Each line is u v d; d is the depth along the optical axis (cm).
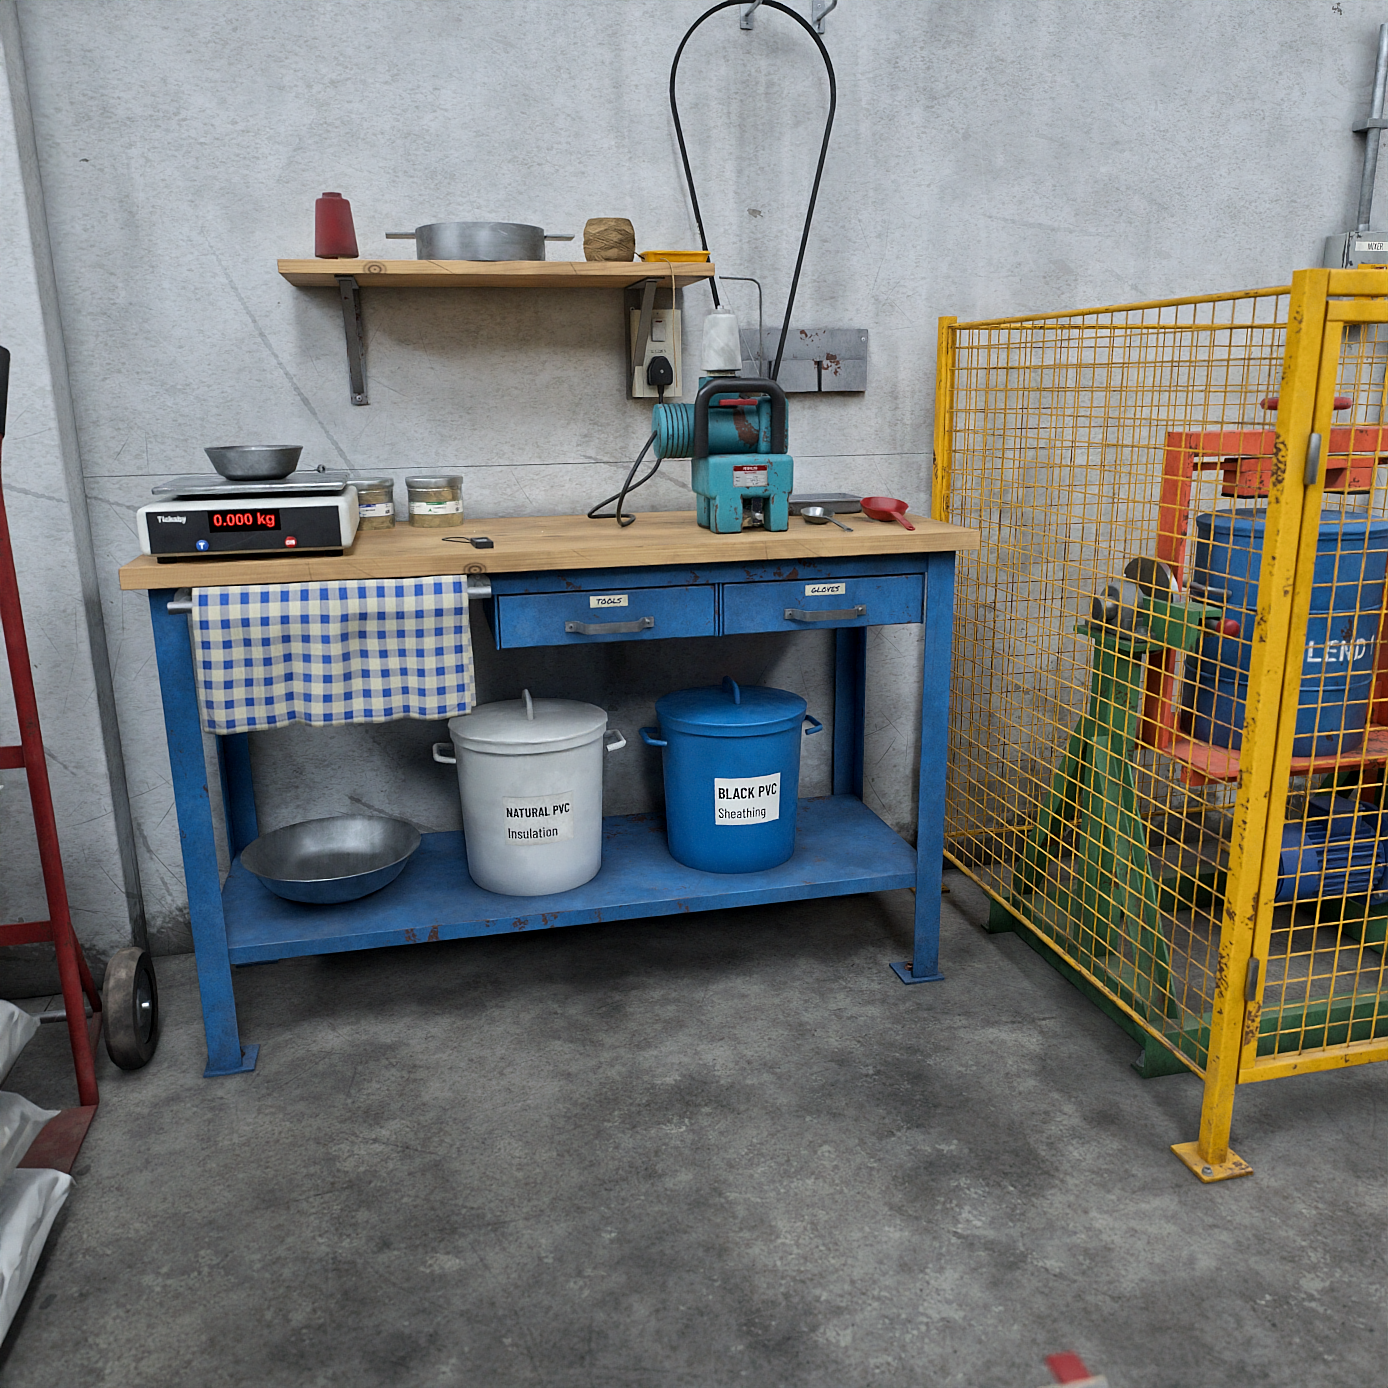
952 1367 136.8
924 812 216.3
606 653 244.4
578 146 219.6
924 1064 197.4
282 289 214.1
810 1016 212.8
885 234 236.5
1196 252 252.5
